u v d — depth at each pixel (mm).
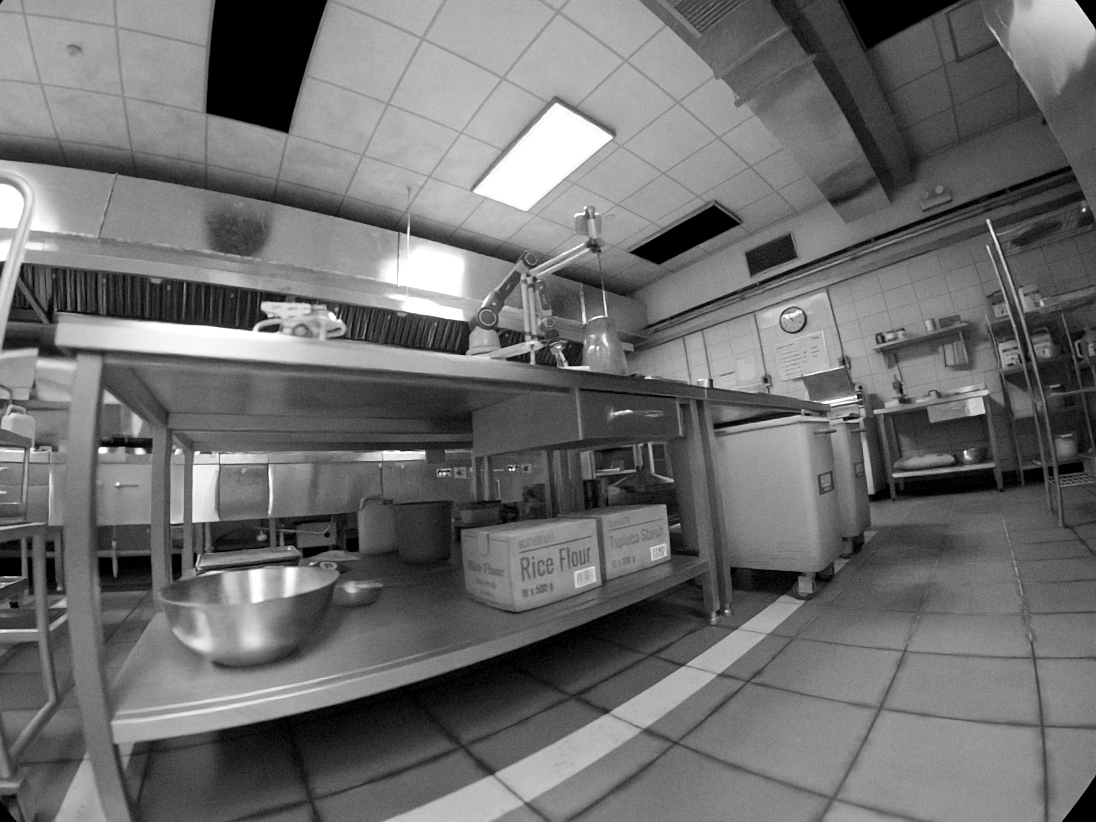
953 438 3155
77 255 1956
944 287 3231
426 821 529
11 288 450
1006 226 2756
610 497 2932
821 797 472
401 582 1339
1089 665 485
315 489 2719
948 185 3133
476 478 2524
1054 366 2491
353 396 1080
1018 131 2550
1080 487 1865
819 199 4070
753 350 4825
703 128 3115
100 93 1931
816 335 4230
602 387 1094
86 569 432
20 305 2184
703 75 2593
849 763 527
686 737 705
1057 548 1114
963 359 3055
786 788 513
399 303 3322
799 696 767
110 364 511
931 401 2866
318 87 2423
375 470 3003
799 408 2081
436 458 2431
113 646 1105
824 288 4170
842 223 3997
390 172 3377
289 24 1895
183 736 685
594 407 1086
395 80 2483
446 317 3571
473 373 860
